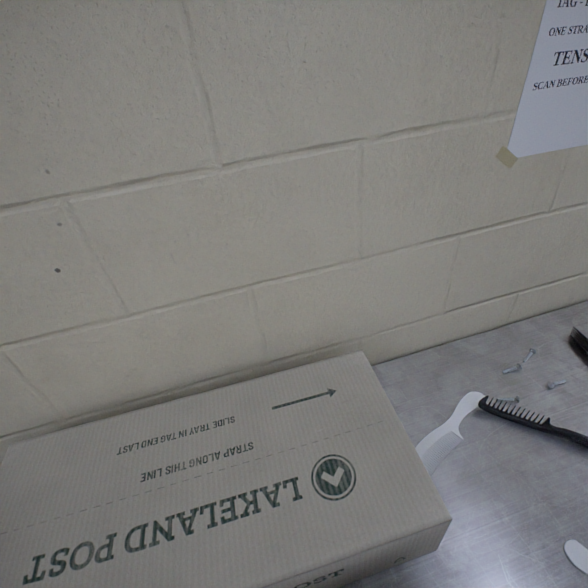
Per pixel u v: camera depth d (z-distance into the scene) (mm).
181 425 569
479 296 773
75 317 530
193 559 421
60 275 485
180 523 454
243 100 421
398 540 421
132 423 580
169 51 374
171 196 464
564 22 469
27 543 449
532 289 814
